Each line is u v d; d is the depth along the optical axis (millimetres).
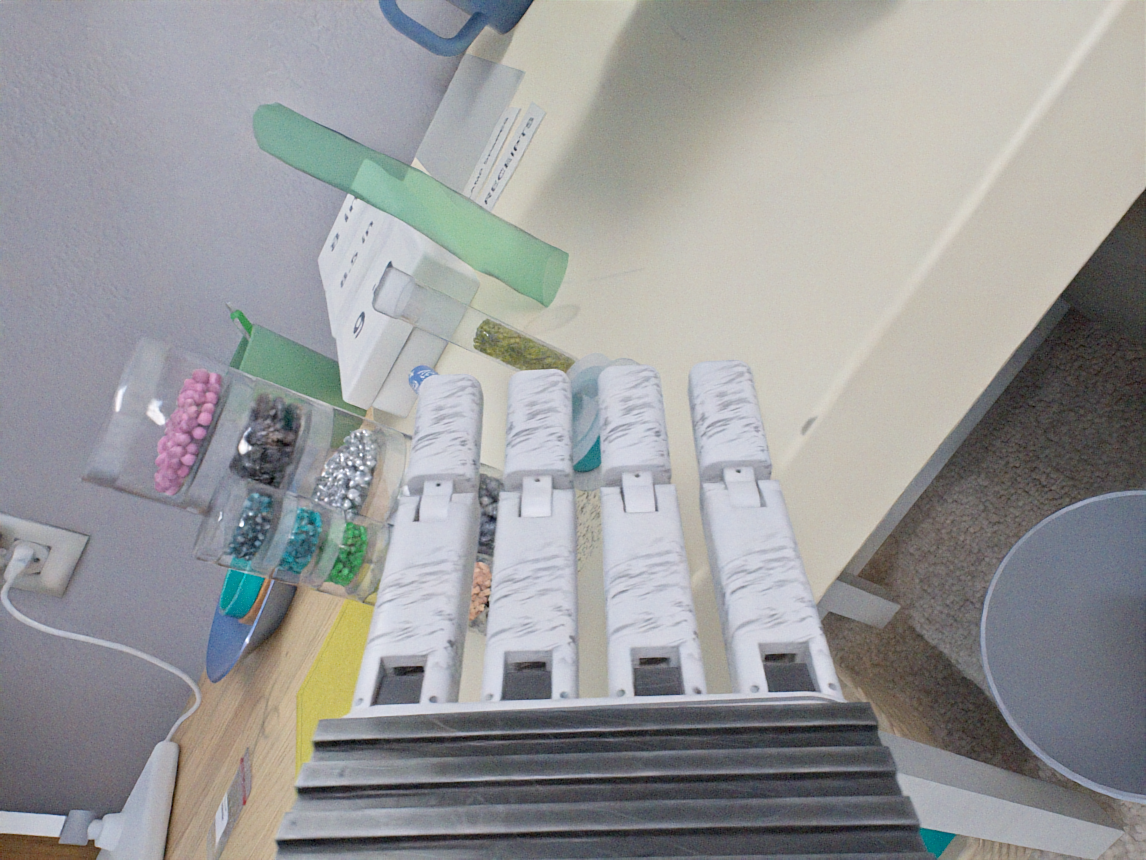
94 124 609
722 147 264
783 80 248
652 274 272
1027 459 935
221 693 735
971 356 192
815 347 195
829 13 240
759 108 253
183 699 869
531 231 381
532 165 412
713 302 237
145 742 880
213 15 598
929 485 1028
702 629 209
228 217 663
